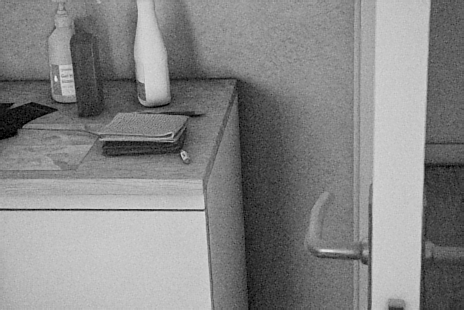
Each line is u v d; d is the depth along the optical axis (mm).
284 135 1893
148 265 1471
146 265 1472
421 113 692
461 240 2929
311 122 1874
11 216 1464
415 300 757
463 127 3431
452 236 2957
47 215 1456
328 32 1796
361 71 1806
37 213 1457
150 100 1693
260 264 2021
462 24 3280
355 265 1994
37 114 1687
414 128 698
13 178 1417
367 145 1866
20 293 1521
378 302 764
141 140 1483
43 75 1902
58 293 1512
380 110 697
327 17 1784
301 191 1939
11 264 1500
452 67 3346
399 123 699
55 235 1469
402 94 689
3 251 1492
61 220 1457
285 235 1985
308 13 1786
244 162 1927
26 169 1446
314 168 1914
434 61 3344
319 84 1840
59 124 1635
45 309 1528
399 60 679
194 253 1453
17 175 1427
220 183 1583
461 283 2684
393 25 670
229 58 1840
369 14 1759
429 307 2572
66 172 1428
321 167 1911
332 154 1897
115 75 1883
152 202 1426
